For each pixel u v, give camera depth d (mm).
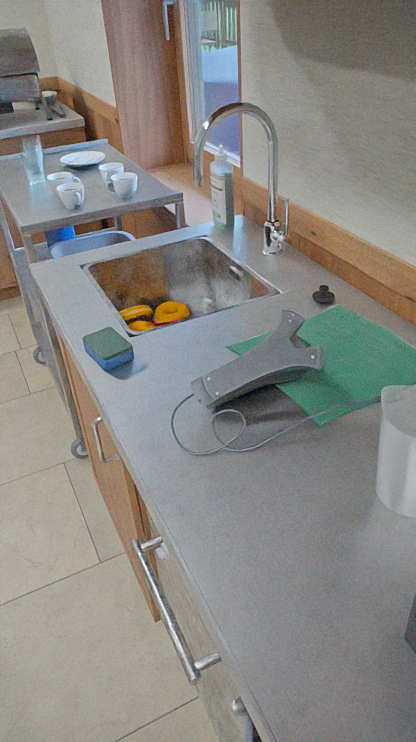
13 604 1678
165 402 965
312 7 1152
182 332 1145
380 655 600
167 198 1722
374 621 630
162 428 911
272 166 1296
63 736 1385
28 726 1409
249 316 1180
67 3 2719
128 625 1602
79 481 2063
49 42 3236
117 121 2543
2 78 2663
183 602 1115
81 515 1934
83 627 1606
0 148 2785
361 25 1045
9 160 2206
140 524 1266
